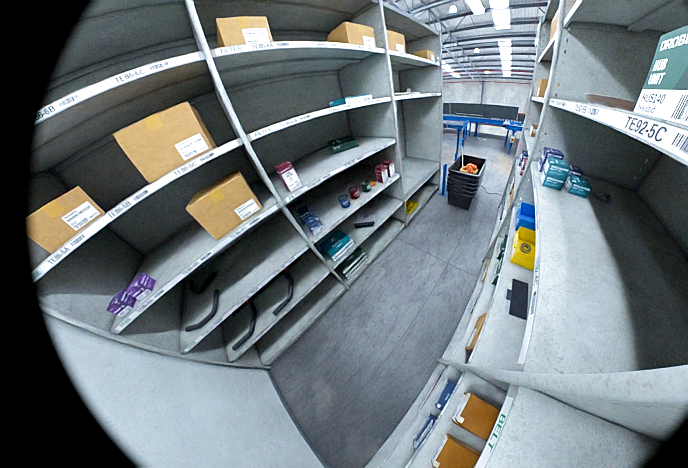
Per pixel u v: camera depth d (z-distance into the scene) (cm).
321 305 120.3
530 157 71.0
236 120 42.2
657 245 19.0
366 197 123.1
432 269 146.9
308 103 111.3
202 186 70.4
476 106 421.7
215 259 84.5
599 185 46.5
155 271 36.5
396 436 47.1
